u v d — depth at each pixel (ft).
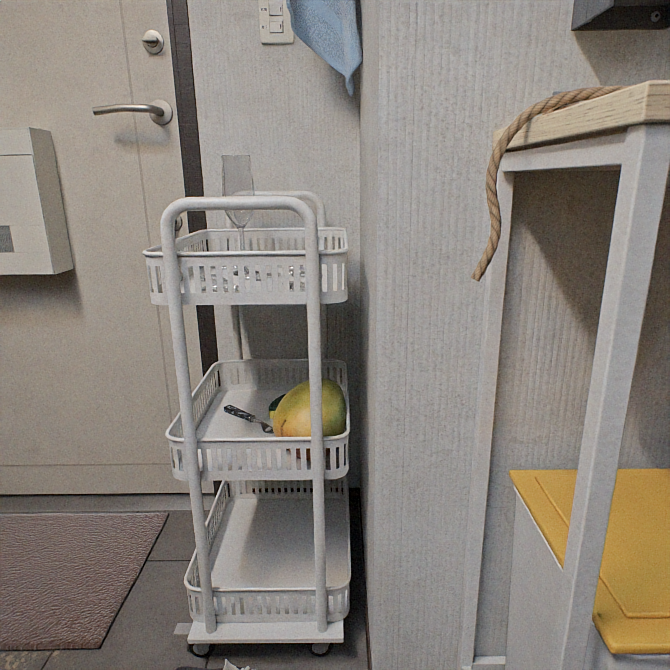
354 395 4.178
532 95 1.862
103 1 3.502
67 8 3.516
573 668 1.380
